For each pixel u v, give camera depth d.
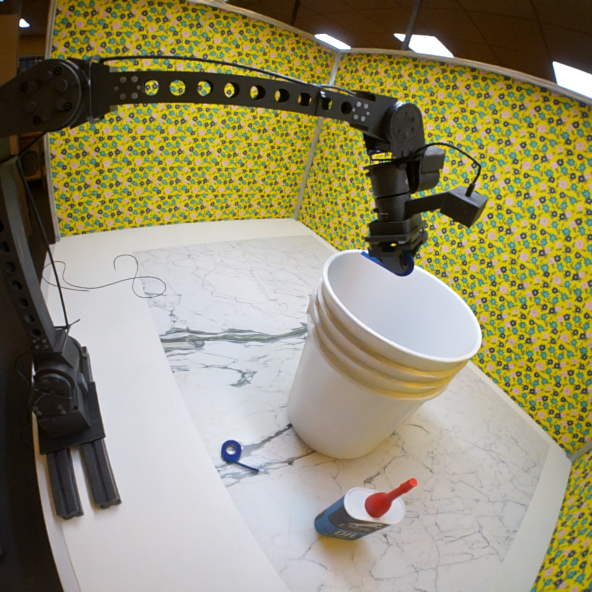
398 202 0.384
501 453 0.652
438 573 0.384
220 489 0.465
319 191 1.479
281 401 0.665
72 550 0.284
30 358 1.313
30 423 1.037
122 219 1.098
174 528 0.382
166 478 0.450
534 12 0.903
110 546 0.318
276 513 0.452
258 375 0.712
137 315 0.760
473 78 0.723
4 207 0.199
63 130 0.738
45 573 0.571
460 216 0.317
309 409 0.531
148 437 0.503
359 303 0.650
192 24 0.751
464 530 0.463
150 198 1.122
